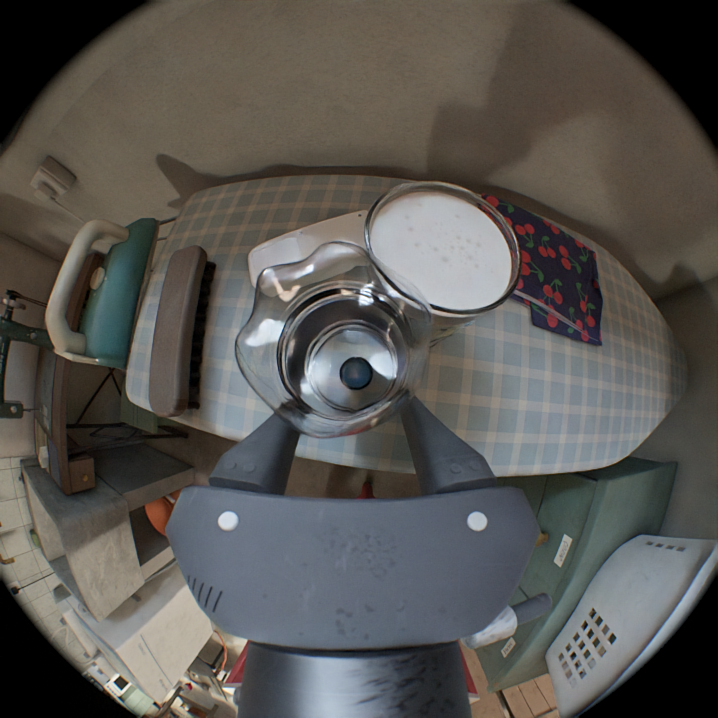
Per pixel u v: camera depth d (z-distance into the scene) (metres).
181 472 0.942
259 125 0.189
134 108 0.101
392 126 0.190
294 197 0.250
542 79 0.073
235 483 0.068
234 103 0.149
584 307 0.206
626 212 0.161
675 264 0.163
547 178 0.192
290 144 0.226
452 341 0.216
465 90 0.122
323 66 0.116
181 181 0.267
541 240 0.219
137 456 0.891
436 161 0.231
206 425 0.215
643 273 0.243
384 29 0.071
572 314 0.205
